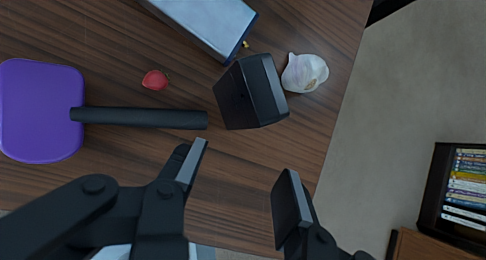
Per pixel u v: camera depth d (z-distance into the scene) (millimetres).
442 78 1588
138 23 256
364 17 384
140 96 255
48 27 227
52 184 226
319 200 1191
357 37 378
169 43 267
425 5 1524
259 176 308
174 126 245
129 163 251
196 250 659
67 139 206
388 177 1385
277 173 319
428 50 1535
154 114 231
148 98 258
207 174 282
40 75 197
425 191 1496
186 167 86
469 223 1286
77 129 210
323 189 1202
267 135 314
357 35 378
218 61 289
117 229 65
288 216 95
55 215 52
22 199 218
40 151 197
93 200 58
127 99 251
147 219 60
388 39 1397
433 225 1385
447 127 1604
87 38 238
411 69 1472
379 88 1364
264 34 314
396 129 1416
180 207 67
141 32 257
